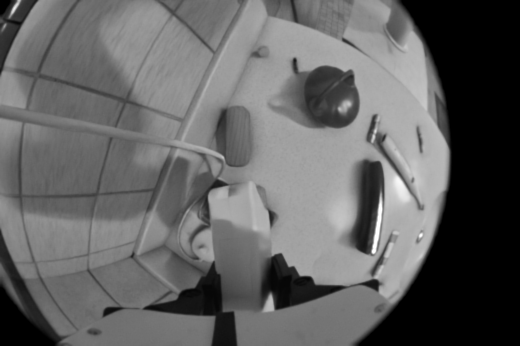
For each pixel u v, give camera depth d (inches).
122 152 8.60
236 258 3.81
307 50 11.70
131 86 7.52
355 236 9.26
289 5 17.02
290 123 12.22
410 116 7.07
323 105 8.98
